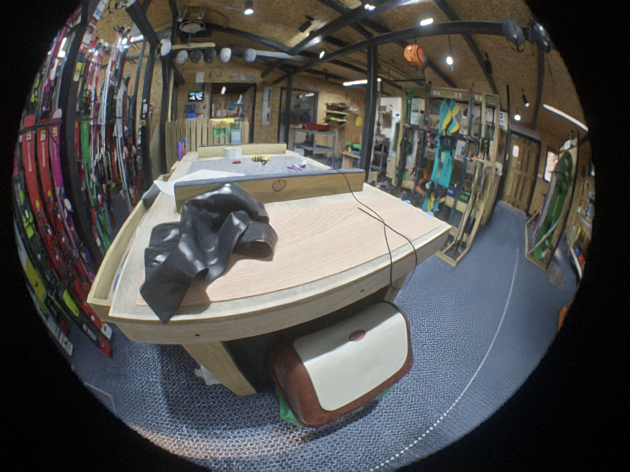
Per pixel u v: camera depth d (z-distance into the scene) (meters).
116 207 1.886
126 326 0.117
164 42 1.381
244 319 0.189
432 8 0.945
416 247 0.323
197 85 4.118
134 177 1.366
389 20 1.547
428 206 2.010
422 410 0.283
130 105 1.210
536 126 1.819
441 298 1.043
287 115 4.366
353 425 0.316
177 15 1.632
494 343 0.445
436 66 2.426
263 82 4.893
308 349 0.286
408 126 2.120
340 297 0.253
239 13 1.952
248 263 0.266
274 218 0.405
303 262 0.280
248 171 0.756
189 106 4.215
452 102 1.511
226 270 0.244
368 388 0.249
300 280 0.243
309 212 0.444
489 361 0.342
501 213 2.613
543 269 0.722
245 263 0.265
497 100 0.988
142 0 0.485
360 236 0.357
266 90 5.003
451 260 1.389
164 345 0.593
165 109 2.513
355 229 0.382
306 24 1.944
